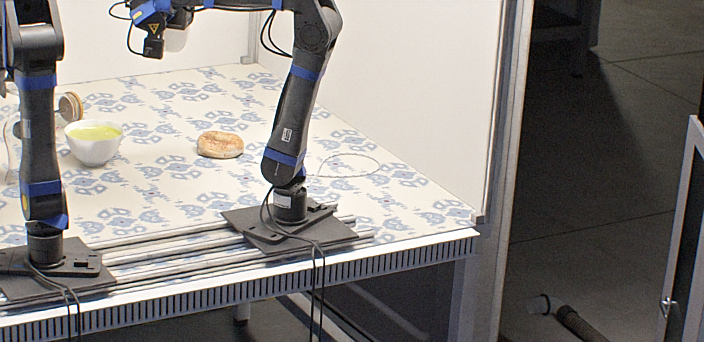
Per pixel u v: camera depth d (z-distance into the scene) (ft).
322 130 10.547
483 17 9.022
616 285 13.718
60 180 7.948
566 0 20.627
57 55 7.760
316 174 9.724
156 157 9.908
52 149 7.900
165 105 10.840
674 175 16.349
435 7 9.474
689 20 22.256
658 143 17.254
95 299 8.012
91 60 11.179
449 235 9.047
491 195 9.175
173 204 9.215
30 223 8.040
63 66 11.080
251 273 8.418
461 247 9.062
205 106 10.867
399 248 8.837
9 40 7.684
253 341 12.370
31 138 7.829
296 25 8.238
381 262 8.787
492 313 11.053
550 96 18.572
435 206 9.418
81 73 11.176
